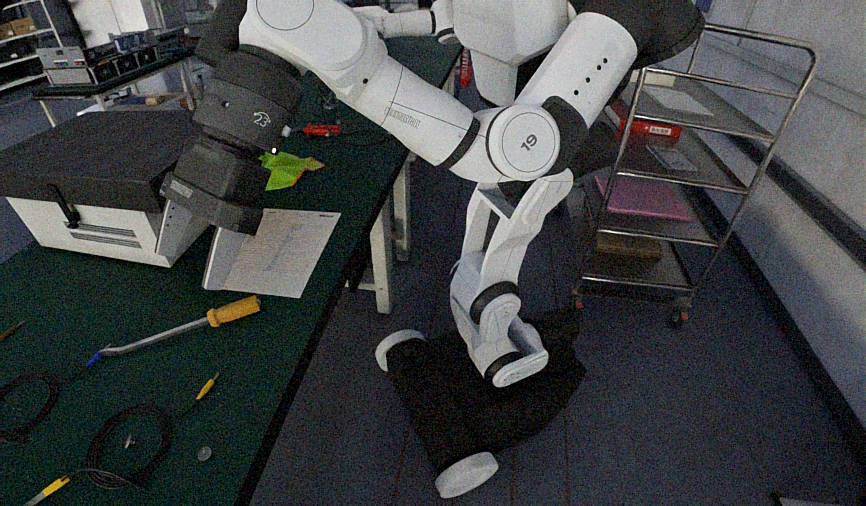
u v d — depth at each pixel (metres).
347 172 1.136
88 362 0.585
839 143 1.469
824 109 1.556
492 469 1.131
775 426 1.330
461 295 0.998
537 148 0.385
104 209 0.702
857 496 1.103
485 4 0.560
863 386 1.249
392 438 1.327
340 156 1.218
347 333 1.684
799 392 1.445
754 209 2.058
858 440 1.222
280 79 0.323
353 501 1.150
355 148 1.265
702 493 1.153
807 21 1.659
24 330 0.635
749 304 1.868
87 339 0.632
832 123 1.510
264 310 0.717
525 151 0.383
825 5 1.544
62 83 2.093
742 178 2.194
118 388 0.562
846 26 1.430
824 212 1.507
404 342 1.398
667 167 1.436
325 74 0.324
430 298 1.863
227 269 0.352
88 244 0.786
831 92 1.503
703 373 1.540
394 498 1.165
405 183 1.738
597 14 0.396
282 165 1.125
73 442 0.485
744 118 1.344
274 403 0.571
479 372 1.358
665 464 1.242
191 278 0.774
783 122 1.119
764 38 0.975
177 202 0.333
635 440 1.319
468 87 4.536
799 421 1.341
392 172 1.142
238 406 0.561
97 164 0.680
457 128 0.387
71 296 0.713
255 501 1.121
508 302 0.947
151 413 0.533
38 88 5.182
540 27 0.512
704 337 1.696
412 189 2.629
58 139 0.791
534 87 0.416
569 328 1.303
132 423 0.520
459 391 1.297
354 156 1.219
